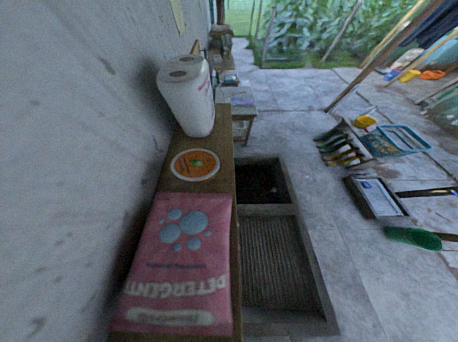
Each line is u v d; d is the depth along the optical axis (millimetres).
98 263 175
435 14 1253
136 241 247
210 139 401
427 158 2068
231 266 227
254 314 592
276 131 2458
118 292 205
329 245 1426
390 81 3198
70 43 147
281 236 784
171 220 222
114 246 199
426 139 2294
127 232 225
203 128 353
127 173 228
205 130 366
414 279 1262
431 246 1253
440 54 3170
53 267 130
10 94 106
